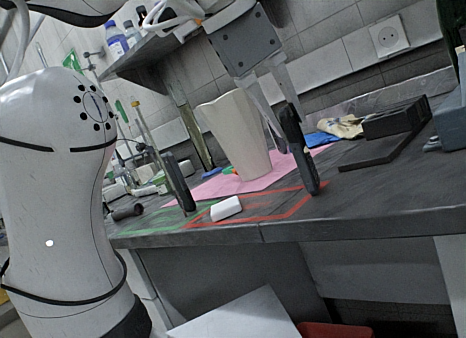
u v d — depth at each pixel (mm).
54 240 315
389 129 627
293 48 1133
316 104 1156
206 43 1349
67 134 284
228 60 436
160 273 935
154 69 1559
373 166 538
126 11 1565
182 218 721
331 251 1250
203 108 766
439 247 383
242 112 755
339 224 406
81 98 296
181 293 968
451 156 443
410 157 508
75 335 327
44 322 322
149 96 1688
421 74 929
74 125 287
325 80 1050
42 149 278
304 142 539
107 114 320
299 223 444
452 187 357
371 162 538
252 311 551
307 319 1300
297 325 1157
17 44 2424
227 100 742
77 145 291
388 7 916
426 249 1024
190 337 549
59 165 290
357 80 1044
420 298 1094
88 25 377
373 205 397
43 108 275
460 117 434
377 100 1009
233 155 791
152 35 1171
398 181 437
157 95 1648
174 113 1620
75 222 326
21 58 322
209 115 767
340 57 997
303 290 1311
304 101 1179
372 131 648
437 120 453
